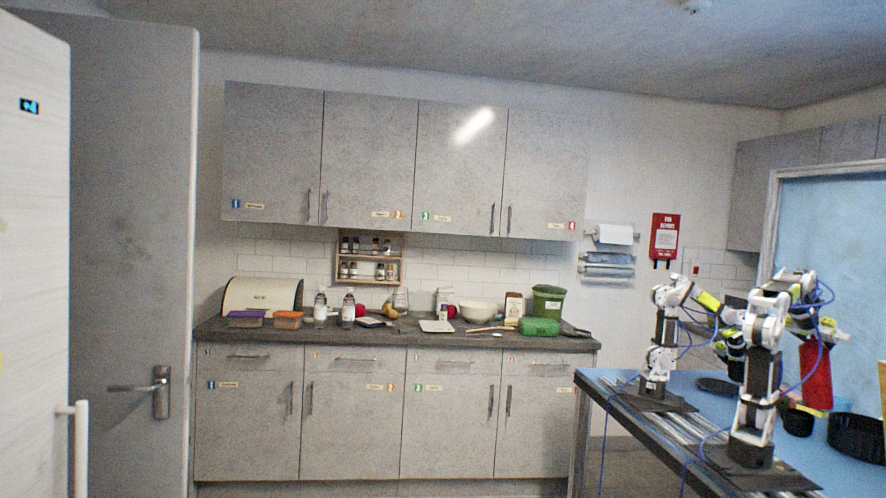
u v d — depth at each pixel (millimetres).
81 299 1294
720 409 1760
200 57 2696
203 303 2810
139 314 1317
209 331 2215
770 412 1237
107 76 1257
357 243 2843
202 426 2286
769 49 2187
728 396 1905
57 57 980
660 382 1682
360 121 2521
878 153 2244
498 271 3022
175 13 2234
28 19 1221
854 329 1844
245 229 2798
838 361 1901
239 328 2292
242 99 2435
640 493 2722
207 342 2256
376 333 2369
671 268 3186
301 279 2741
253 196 2482
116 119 1268
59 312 1031
